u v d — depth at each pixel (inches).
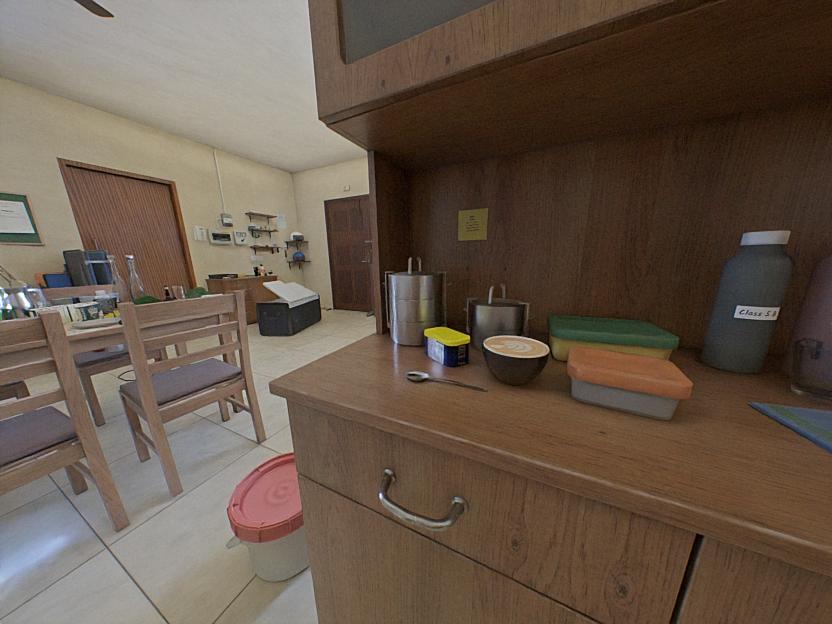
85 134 111.41
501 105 15.56
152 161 130.99
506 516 11.16
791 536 6.84
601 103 15.53
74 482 45.84
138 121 124.36
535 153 22.19
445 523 11.07
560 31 10.85
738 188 17.58
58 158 105.78
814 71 13.07
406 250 28.53
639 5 9.73
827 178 15.91
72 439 36.69
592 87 14.03
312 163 182.53
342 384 15.52
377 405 13.24
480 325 19.99
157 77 94.95
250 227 174.80
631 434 10.80
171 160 137.56
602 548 9.62
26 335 30.91
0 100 93.66
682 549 8.47
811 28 10.55
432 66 13.27
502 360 14.08
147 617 30.25
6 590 32.98
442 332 19.14
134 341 39.13
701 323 19.84
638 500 8.21
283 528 30.52
